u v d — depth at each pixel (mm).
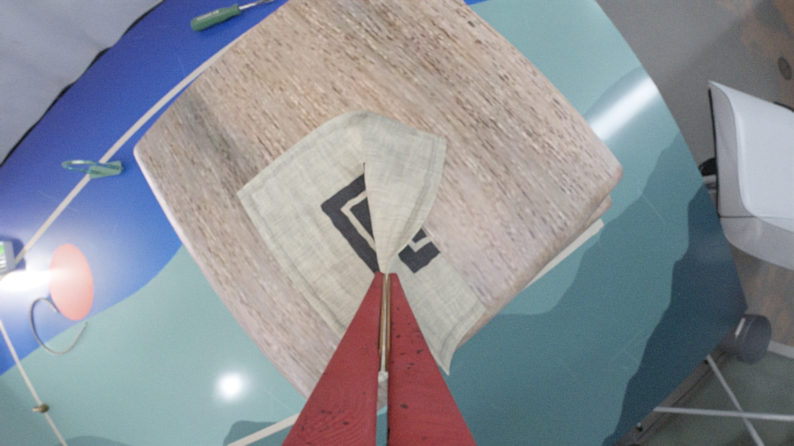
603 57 483
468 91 236
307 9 243
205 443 457
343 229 227
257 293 225
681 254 482
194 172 232
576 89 481
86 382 452
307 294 223
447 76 237
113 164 445
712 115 607
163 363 458
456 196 229
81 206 458
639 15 1239
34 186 454
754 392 958
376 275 158
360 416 71
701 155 1235
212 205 230
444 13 242
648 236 480
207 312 462
